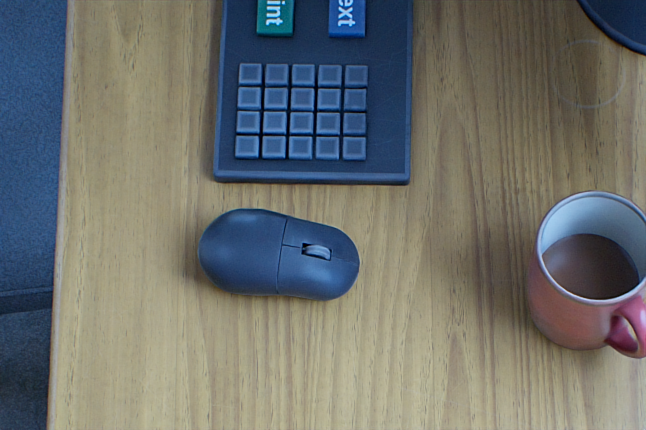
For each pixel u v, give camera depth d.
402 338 1.132
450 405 1.118
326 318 1.137
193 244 1.153
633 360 1.128
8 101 1.506
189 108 1.185
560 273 1.111
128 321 1.136
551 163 1.172
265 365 1.126
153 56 1.198
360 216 1.160
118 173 1.170
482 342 1.131
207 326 1.135
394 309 1.139
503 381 1.123
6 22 1.533
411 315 1.137
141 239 1.154
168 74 1.193
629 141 1.178
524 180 1.168
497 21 1.207
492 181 1.168
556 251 1.116
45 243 1.467
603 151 1.175
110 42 1.201
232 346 1.130
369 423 1.114
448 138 1.178
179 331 1.134
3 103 1.505
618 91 1.190
